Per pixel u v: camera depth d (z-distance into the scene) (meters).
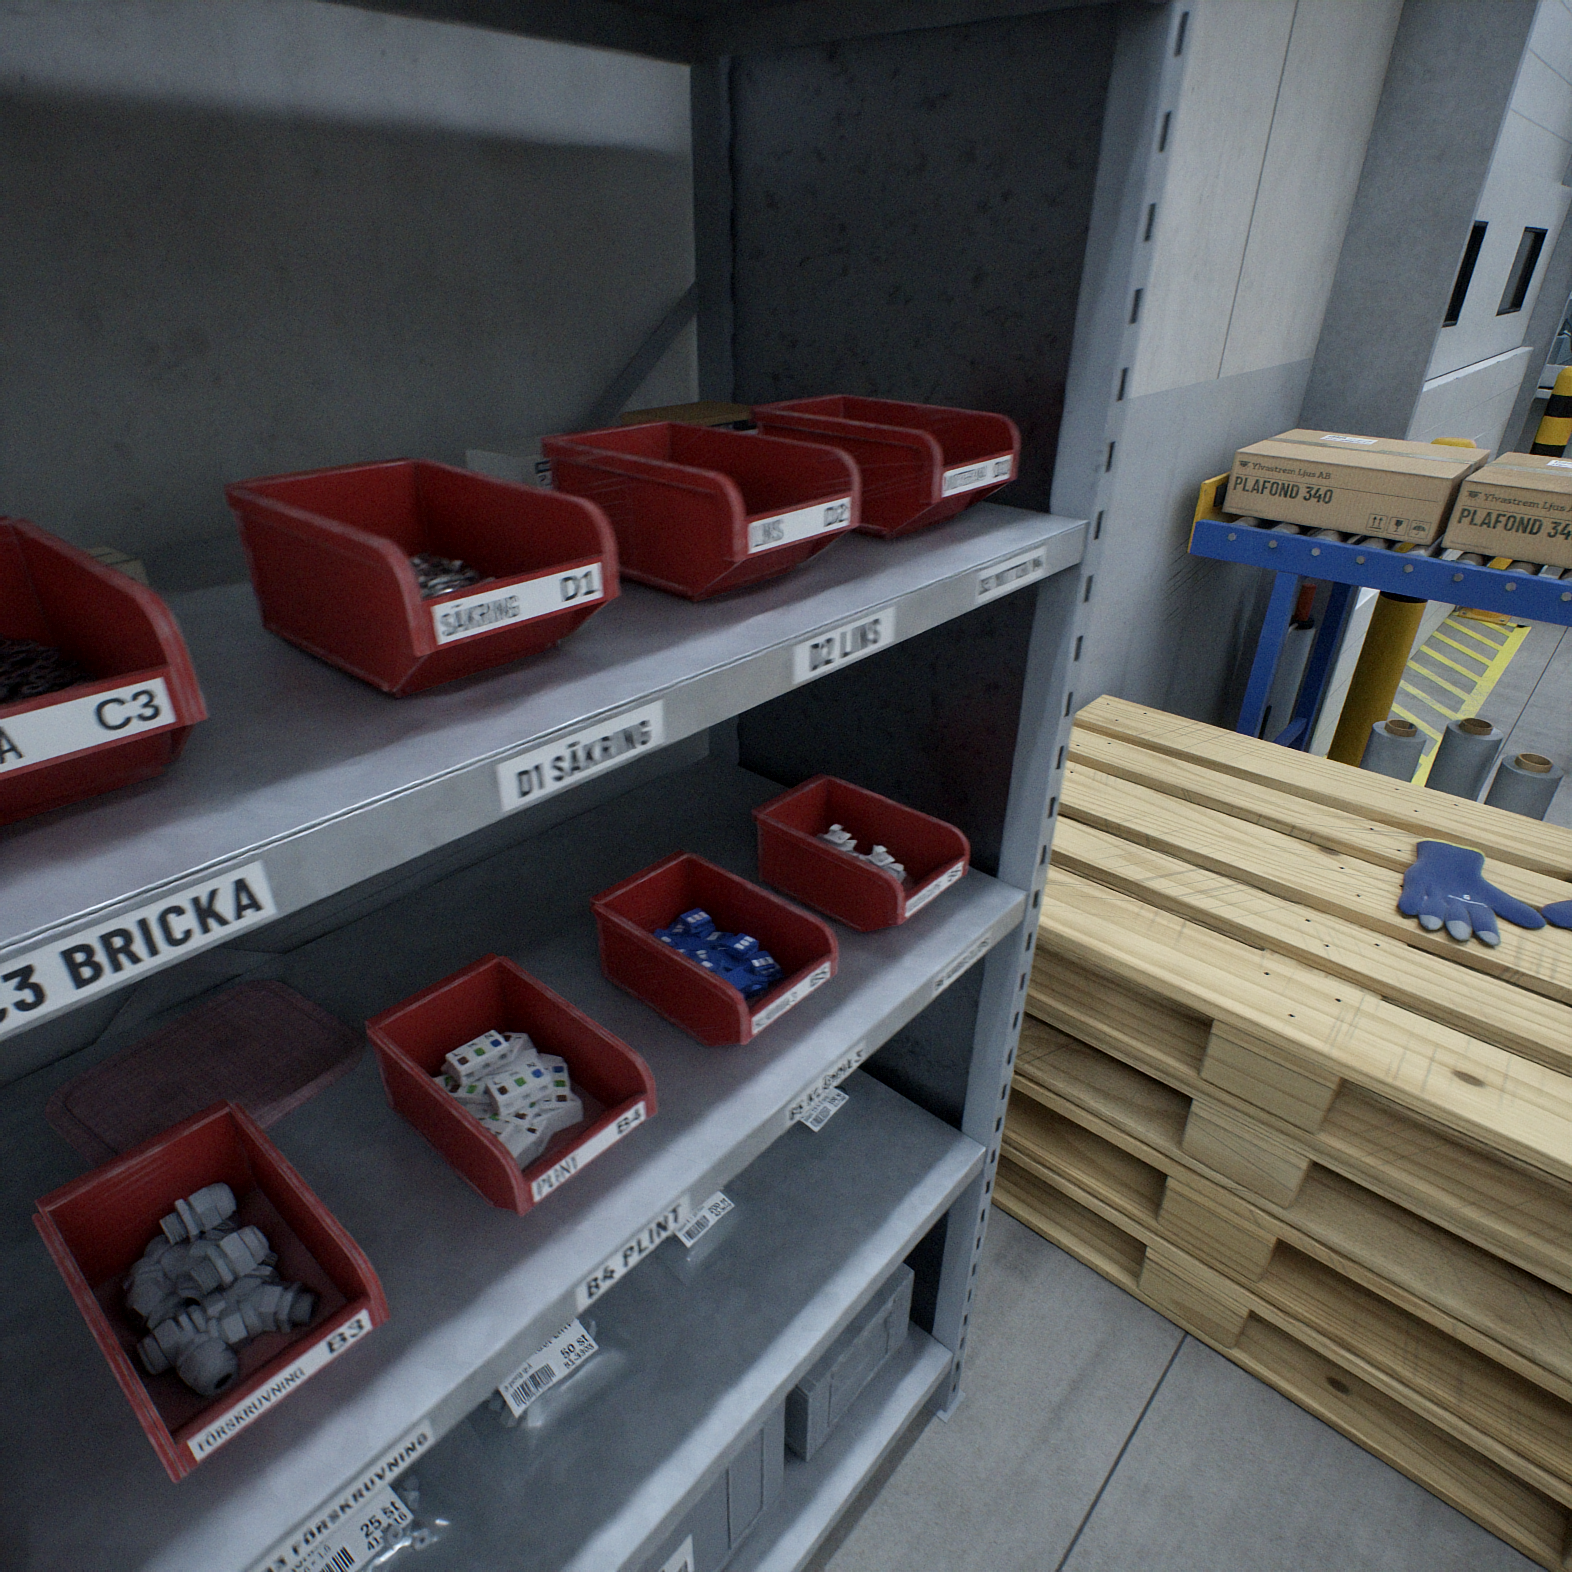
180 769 0.376
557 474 0.591
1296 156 1.910
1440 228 2.164
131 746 0.349
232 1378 0.497
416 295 0.738
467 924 0.850
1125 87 0.618
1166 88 0.609
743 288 0.888
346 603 0.426
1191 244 1.693
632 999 0.768
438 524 0.531
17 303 0.569
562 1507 0.760
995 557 0.647
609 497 0.567
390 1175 0.621
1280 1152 1.219
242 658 0.476
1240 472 2.004
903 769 0.976
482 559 0.515
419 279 0.736
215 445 0.670
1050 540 0.699
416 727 0.411
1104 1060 1.474
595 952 0.818
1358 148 2.154
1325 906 1.392
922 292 0.783
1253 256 1.914
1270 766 1.742
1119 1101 1.404
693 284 0.898
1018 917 0.905
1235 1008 1.185
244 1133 0.564
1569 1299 1.145
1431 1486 1.236
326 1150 0.638
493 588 0.407
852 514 0.572
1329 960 1.270
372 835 0.363
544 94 0.761
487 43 0.716
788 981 0.709
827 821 0.955
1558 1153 1.000
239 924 0.335
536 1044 0.700
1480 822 1.579
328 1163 0.629
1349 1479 1.258
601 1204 0.604
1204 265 1.760
